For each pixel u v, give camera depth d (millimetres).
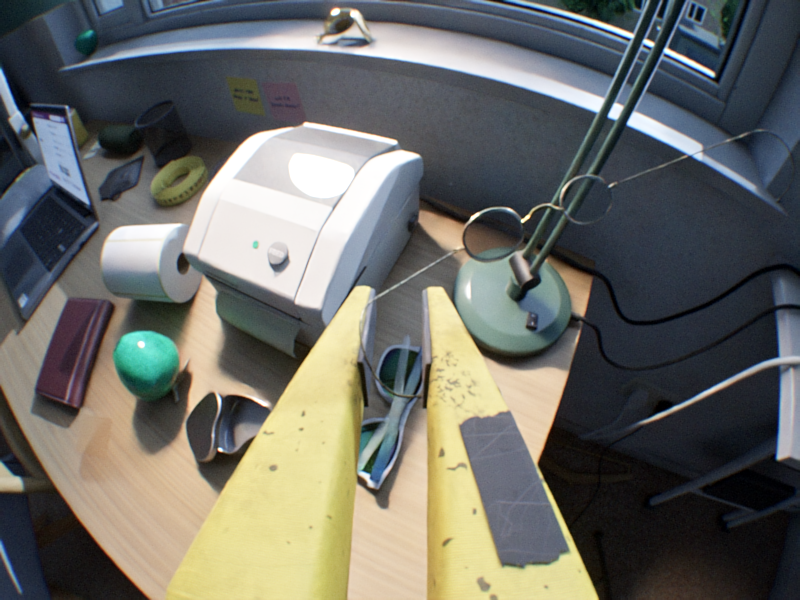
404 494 307
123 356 301
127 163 594
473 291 384
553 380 354
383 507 301
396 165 323
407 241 440
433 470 56
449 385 66
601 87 326
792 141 199
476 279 391
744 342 417
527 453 53
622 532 831
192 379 368
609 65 342
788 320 234
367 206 300
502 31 377
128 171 572
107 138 597
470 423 58
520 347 356
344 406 63
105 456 317
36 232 504
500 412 60
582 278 415
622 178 364
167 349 331
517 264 344
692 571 710
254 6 477
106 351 387
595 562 796
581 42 338
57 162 478
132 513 287
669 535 795
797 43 159
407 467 320
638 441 869
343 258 293
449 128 435
